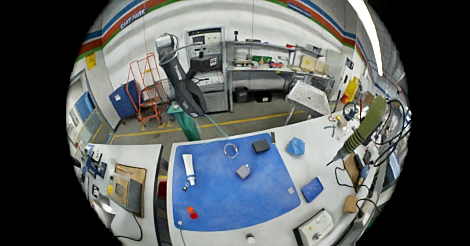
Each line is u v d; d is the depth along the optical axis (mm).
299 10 1189
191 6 963
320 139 465
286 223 182
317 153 398
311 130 524
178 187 282
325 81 2552
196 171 348
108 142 1009
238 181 329
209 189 297
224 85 1654
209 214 221
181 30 1274
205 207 241
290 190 284
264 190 298
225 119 1900
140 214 119
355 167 256
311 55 2153
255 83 2526
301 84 1614
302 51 2050
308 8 1089
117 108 1259
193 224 178
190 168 331
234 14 1299
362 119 89
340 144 414
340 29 1312
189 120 745
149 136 1460
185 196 260
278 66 1700
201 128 1709
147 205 173
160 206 484
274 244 118
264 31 1642
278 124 1815
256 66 1637
